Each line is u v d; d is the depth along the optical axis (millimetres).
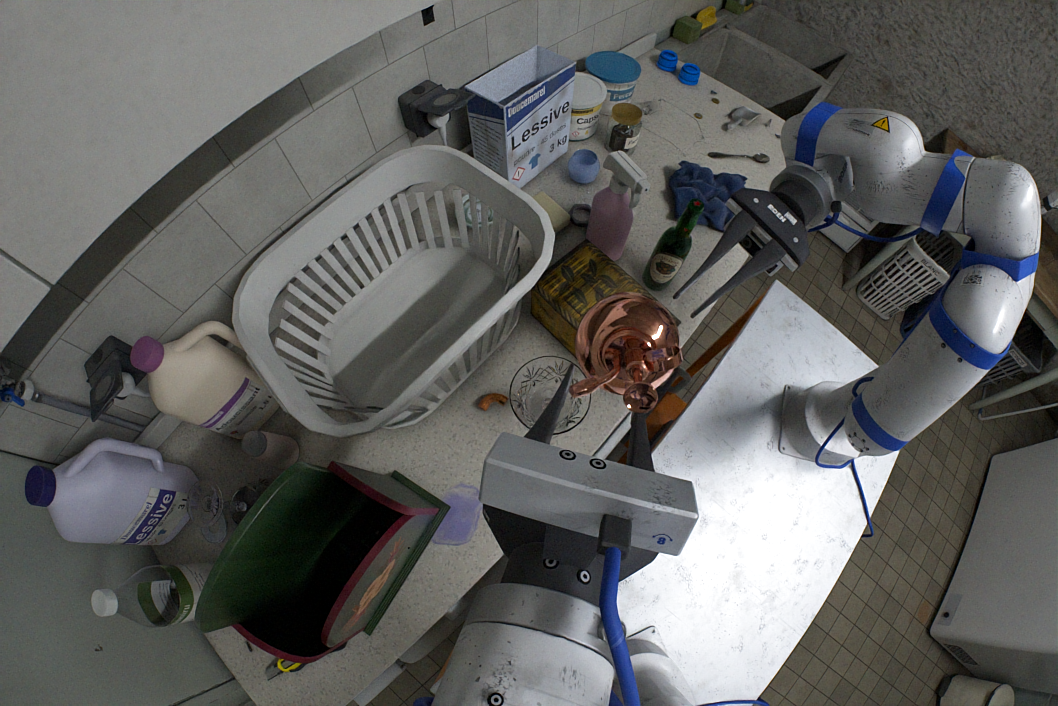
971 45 962
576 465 173
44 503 339
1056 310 905
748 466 641
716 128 976
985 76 992
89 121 154
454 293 777
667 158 925
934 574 1245
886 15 1163
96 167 172
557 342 741
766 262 402
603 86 864
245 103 230
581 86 865
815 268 1860
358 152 695
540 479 163
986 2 799
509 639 152
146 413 636
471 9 644
